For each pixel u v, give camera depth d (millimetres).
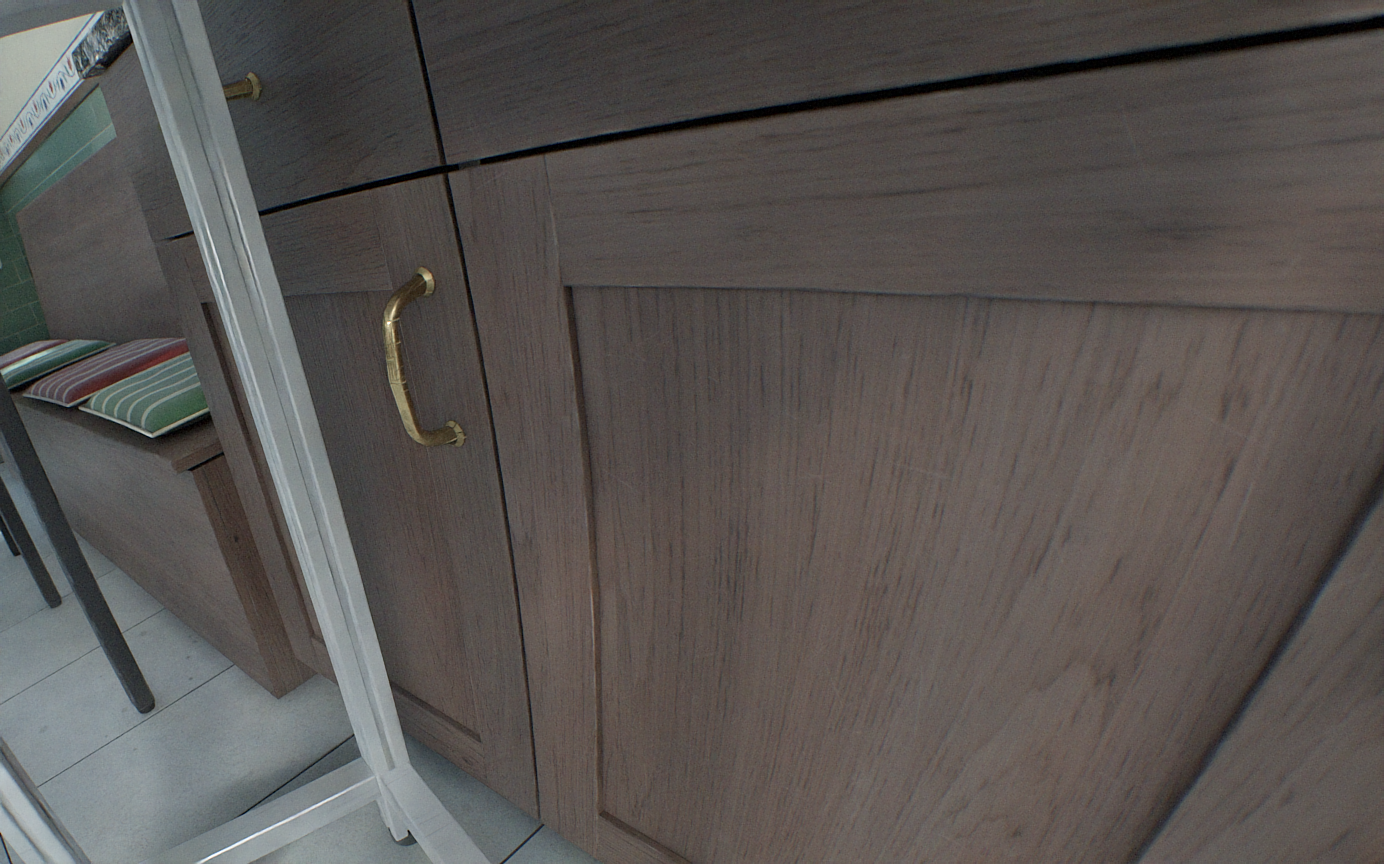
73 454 1455
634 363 348
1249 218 139
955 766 293
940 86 237
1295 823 180
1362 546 145
